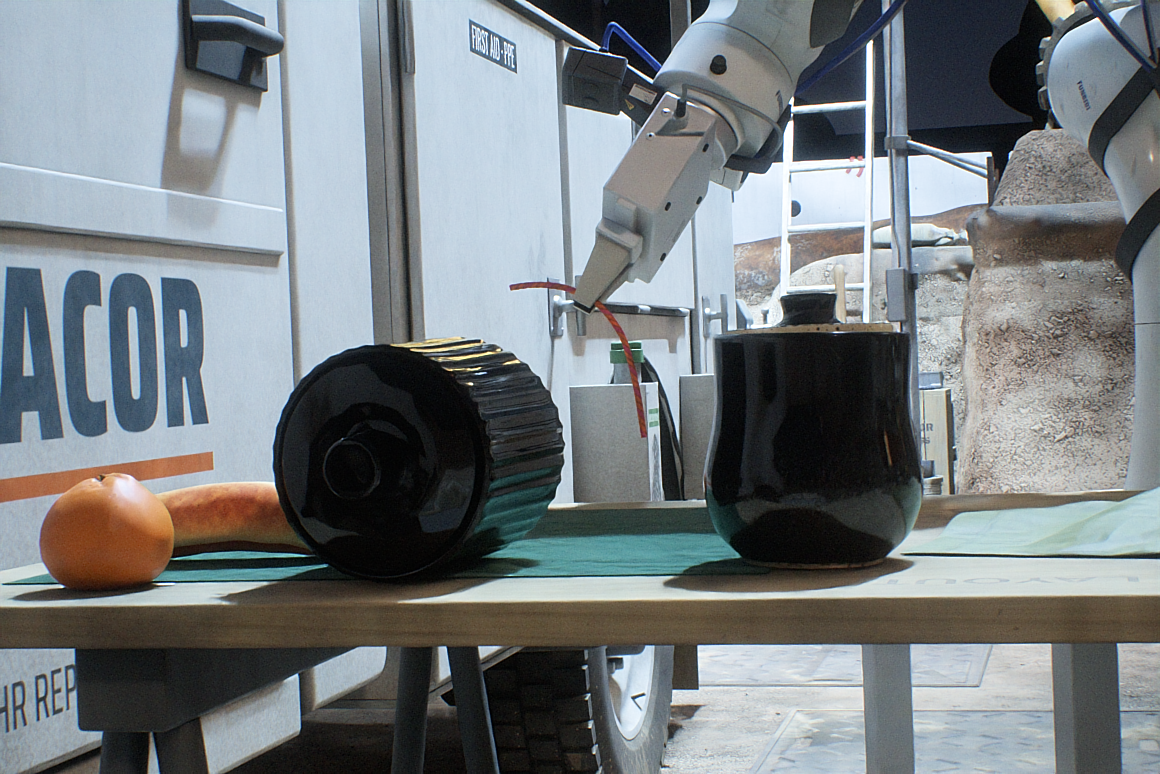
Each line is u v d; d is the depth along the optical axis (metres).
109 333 1.721
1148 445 1.480
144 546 0.897
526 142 2.969
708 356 4.408
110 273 1.728
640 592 0.815
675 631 0.789
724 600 0.784
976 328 6.542
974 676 5.288
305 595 0.854
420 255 2.466
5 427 1.548
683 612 0.788
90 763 1.686
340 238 2.281
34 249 1.603
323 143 2.239
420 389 0.869
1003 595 0.759
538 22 3.105
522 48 2.966
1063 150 6.693
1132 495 1.207
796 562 0.869
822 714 4.828
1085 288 6.420
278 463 0.898
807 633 0.777
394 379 0.873
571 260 3.223
